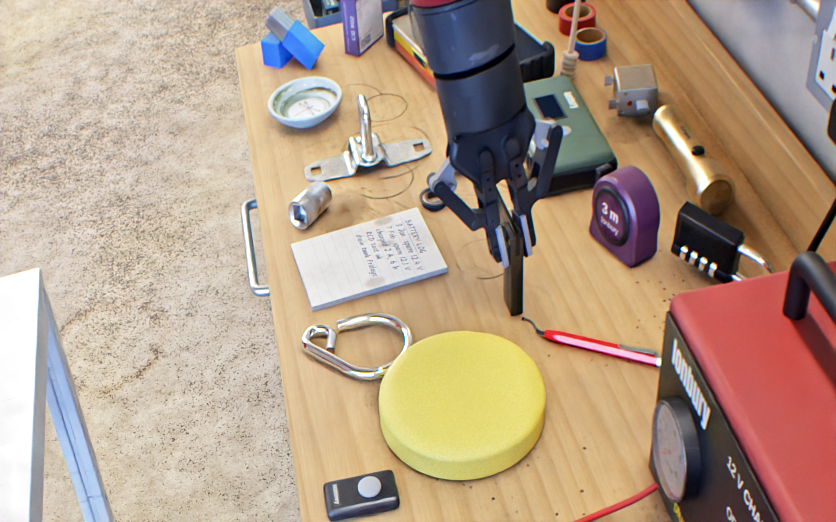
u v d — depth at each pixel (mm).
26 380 1312
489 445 896
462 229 1137
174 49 3406
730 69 1107
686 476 741
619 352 963
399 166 1237
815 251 975
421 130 1278
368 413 988
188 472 2170
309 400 1014
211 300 2519
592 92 1260
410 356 983
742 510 677
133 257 2697
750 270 1009
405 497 914
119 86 3316
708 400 708
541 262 1077
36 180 3045
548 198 1143
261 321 2432
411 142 1258
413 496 913
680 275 1024
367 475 922
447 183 964
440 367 966
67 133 3187
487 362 958
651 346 970
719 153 1136
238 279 2550
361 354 1041
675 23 1215
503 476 907
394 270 1105
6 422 1268
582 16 1370
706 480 732
